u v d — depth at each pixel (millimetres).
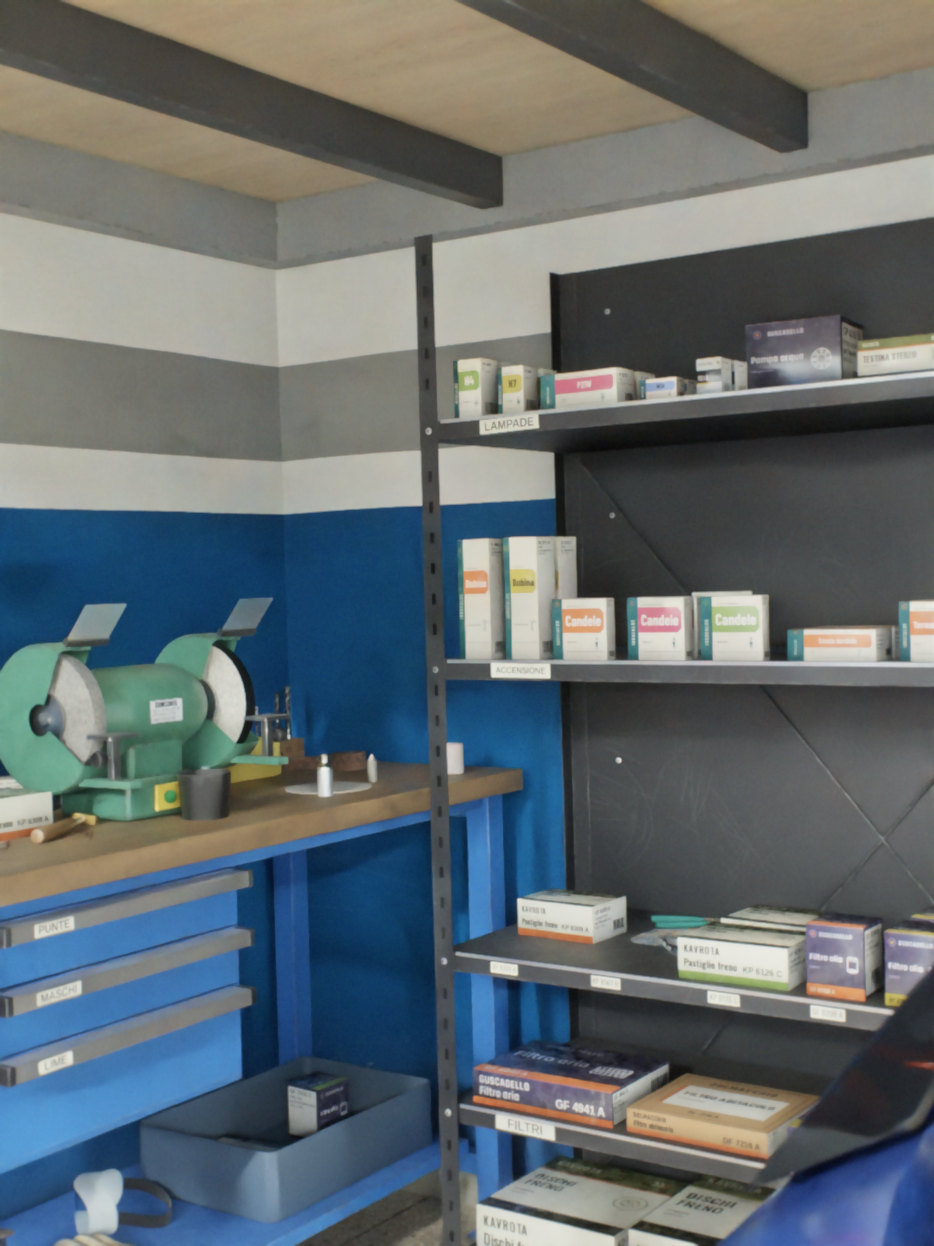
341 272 3374
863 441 2733
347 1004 3444
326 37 2364
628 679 2495
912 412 2436
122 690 2564
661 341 2939
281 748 3314
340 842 3438
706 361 2424
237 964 2536
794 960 2419
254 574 3414
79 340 3031
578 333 3037
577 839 3079
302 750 3367
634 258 2985
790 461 2808
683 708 2944
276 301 3476
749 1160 2419
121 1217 2702
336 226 3287
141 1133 2907
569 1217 2657
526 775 3164
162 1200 2847
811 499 2789
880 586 2726
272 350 3465
